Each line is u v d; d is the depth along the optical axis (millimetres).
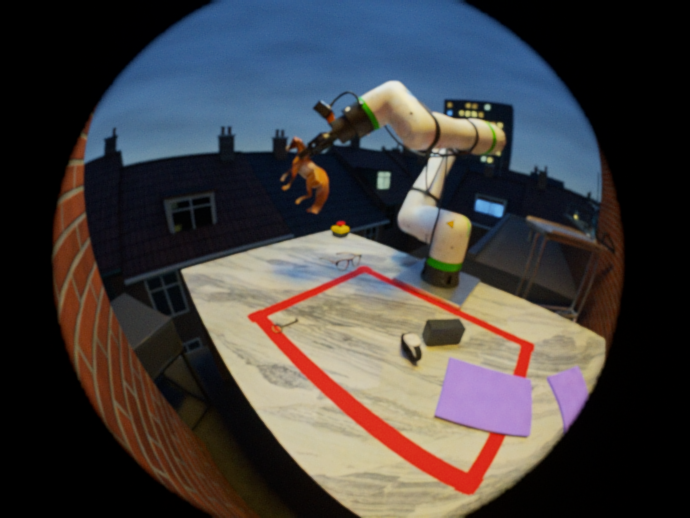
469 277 840
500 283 2280
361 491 227
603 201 1207
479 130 566
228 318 590
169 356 691
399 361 486
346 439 317
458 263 732
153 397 442
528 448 220
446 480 225
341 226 1240
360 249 1107
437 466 255
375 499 212
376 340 550
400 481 239
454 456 266
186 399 936
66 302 144
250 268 873
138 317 670
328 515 503
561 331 521
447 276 756
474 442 283
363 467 268
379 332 578
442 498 191
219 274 813
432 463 262
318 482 242
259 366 454
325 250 1076
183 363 1157
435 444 296
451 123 505
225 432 822
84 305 225
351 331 579
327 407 376
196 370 1132
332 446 304
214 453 702
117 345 347
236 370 435
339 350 516
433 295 718
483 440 282
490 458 240
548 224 1239
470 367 444
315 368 463
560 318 585
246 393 386
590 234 2066
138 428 223
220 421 871
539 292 2080
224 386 1072
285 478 662
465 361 474
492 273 2515
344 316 636
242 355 476
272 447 798
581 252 2234
